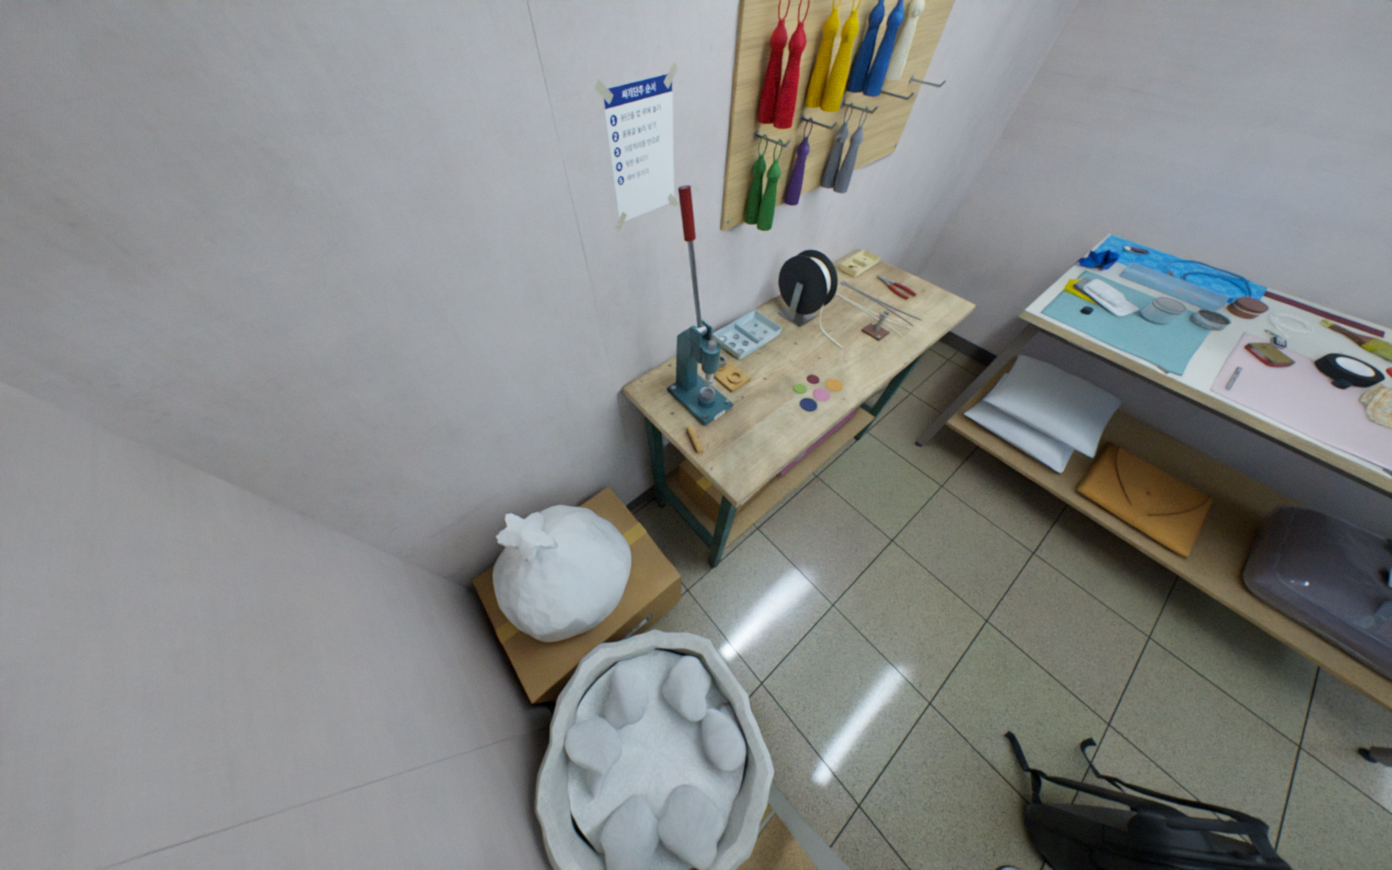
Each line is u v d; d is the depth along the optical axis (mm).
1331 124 1174
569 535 969
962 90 1288
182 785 345
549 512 1068
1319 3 1098
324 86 427
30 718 291
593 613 1019
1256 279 1424
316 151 455
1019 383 1631
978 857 1154
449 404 798
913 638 1492
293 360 574
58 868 262
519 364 847
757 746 804
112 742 323
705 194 873
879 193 1380
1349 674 1204
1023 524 1748
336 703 548
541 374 907
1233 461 1725
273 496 688
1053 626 1508
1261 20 1172
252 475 642
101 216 390
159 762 341
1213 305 1262
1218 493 1563
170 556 465
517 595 930
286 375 581
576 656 1112
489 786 747
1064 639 1481
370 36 425
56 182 363
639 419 1329
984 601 1564
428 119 499
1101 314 1275
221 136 405
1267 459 1642
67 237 386
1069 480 1608
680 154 766
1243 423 1083
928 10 931
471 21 467
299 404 618
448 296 658
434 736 693
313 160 458
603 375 1054
